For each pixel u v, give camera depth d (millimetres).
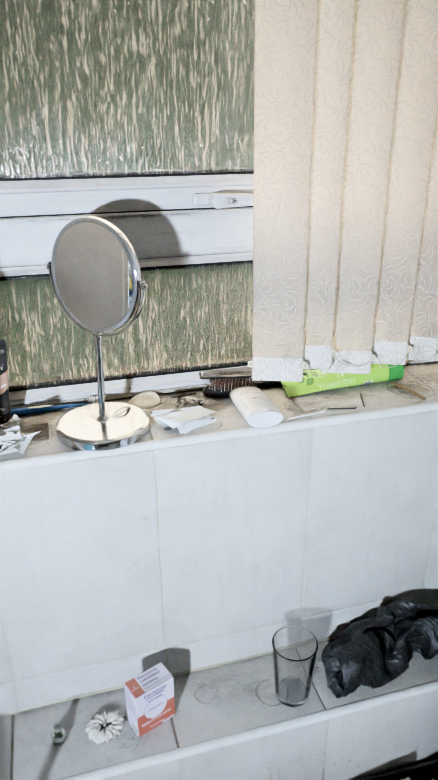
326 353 1090
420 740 1212
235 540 1097
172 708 1092
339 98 926
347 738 1145
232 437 1010
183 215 1038
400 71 951
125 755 1035
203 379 1170
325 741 1130
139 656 1143
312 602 1211
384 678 1136
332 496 1119
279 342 1071
